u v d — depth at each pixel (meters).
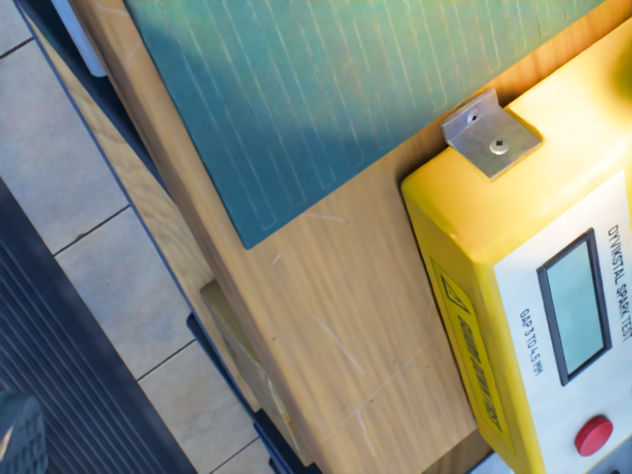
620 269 0.462
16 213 1.461
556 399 0.484
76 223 1.527
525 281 0.426
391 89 0.412
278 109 0.385
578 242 0.430
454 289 0.447
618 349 0.494
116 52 0.343
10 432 0.200
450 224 0.417
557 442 0.504
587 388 0.495
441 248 0.432
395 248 0.463
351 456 0.517
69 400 1.672
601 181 0.423
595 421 0.511
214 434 1.907
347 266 0.451
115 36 0.339
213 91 0.365
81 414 1.700
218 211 0.397
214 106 0.368
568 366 0.474
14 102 1.383
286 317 0.445
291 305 0.443
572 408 0.496
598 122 0.434
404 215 0.456
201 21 0.349
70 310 1.590
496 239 0.409
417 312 0.493
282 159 0.397
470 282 0.425
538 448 0.497
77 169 1.485
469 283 0.427
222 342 1.487
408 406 0.524
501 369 0.457
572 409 0.497
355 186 0.431
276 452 1.588
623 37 0.460
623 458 0.710
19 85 1.376
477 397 0.517
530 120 0.441
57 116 1.428
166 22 0.342
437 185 0.429
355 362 0.485
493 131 0.438
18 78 1.370
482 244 0.408
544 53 0.456
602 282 0.454
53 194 1.482
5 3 1.314
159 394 1.783
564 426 0.500
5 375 1.579
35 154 1.437
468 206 0.420
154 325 1.703
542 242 0.420
